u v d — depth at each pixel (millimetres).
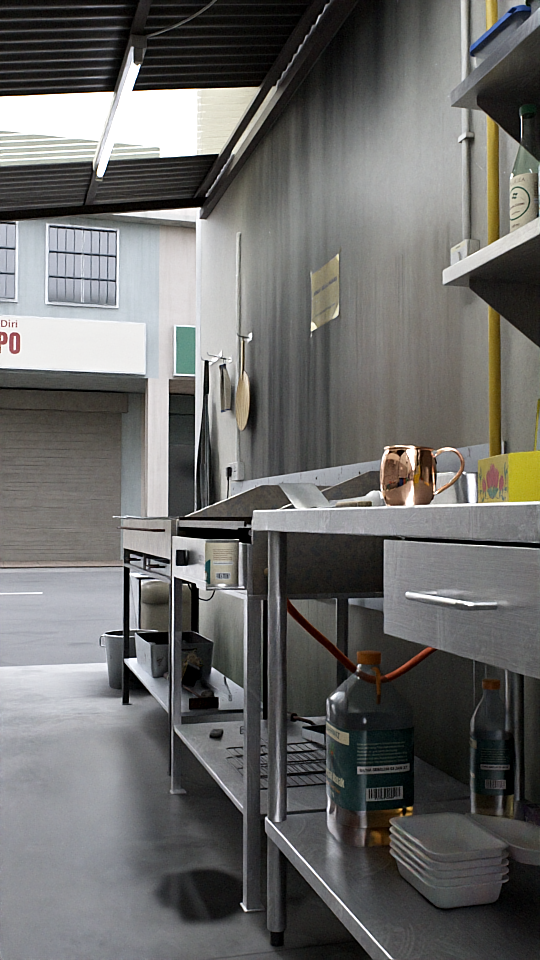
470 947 1293
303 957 1783
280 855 1830
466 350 2342
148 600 4926
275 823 1820
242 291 4549
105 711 4063
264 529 1814
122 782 2959
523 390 2083
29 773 3070
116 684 4586
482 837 1503
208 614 5205
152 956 1786
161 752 3351
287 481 3768
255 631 2016
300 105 3671
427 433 2542
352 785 1686
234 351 4692
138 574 4469
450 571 1070
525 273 1876
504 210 2171
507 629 948
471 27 2335
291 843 1708
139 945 1832
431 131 2549
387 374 2812
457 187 2398
